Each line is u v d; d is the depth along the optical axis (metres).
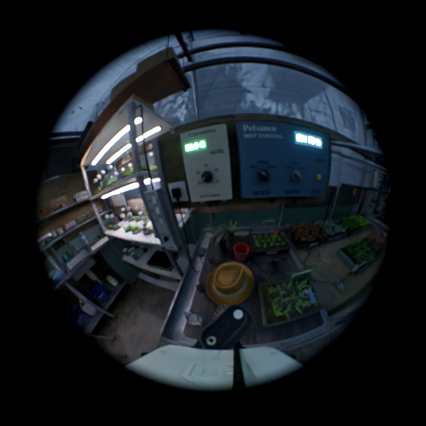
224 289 0.346
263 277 0.435
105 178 0.906
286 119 0.436
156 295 0.905
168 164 0.326
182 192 0.357
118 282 0.814
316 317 0.128
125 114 0.238
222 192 0.298
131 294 0.830
